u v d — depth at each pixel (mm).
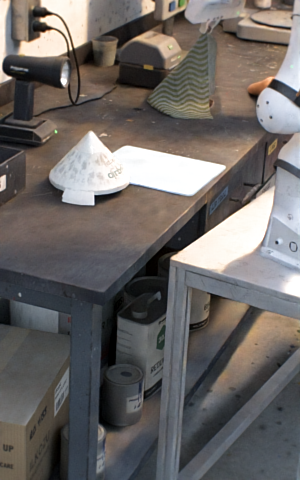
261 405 2950
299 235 2252
